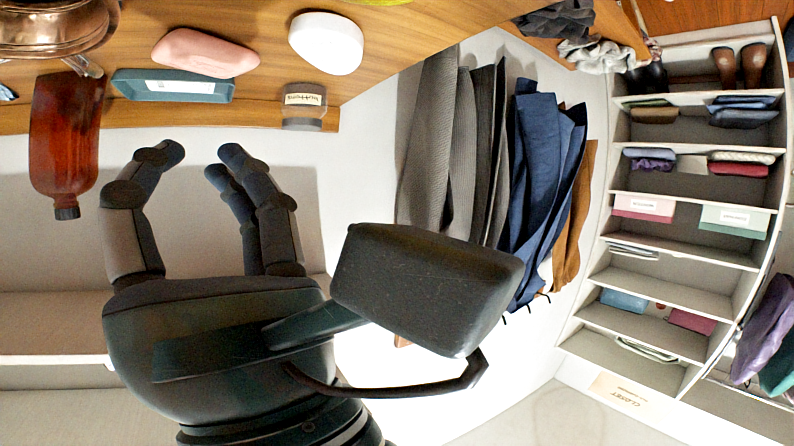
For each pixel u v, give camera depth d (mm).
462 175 456
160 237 354
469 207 474
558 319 1232
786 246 556
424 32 176
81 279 284
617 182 1199
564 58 681
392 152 530
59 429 162
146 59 173
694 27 544
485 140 448
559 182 579
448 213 474
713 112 679
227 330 51
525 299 729
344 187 498
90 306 249
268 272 93
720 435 539
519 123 590
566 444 963
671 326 997
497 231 514
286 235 104
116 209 64
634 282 1127
